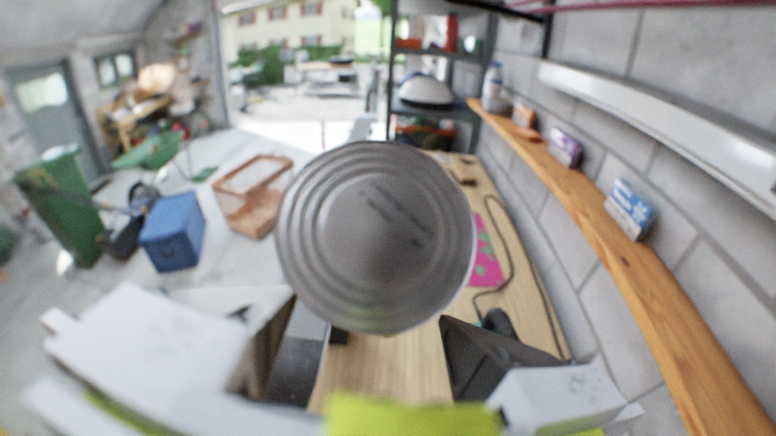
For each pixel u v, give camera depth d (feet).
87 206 4.564
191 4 8.869
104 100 8.236
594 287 1.393
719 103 0.488
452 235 0.335
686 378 0.419
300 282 0.293
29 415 1.699
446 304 0.309
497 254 2.229
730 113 0.450
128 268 5.104
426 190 0.347
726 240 0.511
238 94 15.904
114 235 4.822
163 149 6.957
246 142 11.749
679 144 0.636
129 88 9.741
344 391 1.303
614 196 1.118
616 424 0.172
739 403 0.295
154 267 5.013
